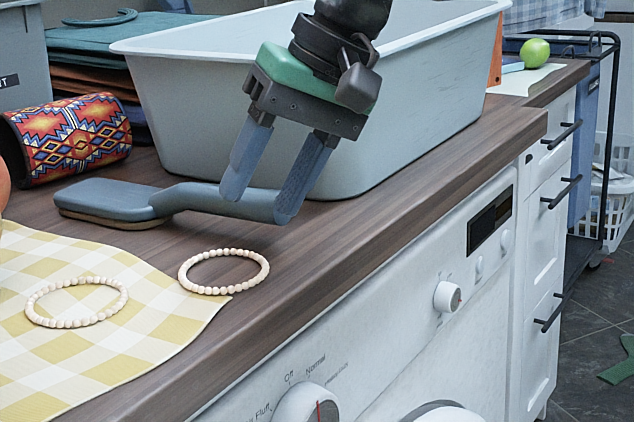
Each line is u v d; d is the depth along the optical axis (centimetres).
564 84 139.2
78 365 42.8
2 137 73.7
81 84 91.3
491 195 82.2
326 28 44.3
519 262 96.4
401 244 61.5
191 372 42.2
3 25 74.2
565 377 203.0
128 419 38.6
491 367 94.1
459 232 76.4
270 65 44.6
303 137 61.4
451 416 77.4
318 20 44.9
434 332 75.3
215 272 53.0
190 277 52.5
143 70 68.4
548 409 190.9
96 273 53.9
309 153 49.6
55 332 46.4
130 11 104.2
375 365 65.5
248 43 86.0
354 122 48.2
